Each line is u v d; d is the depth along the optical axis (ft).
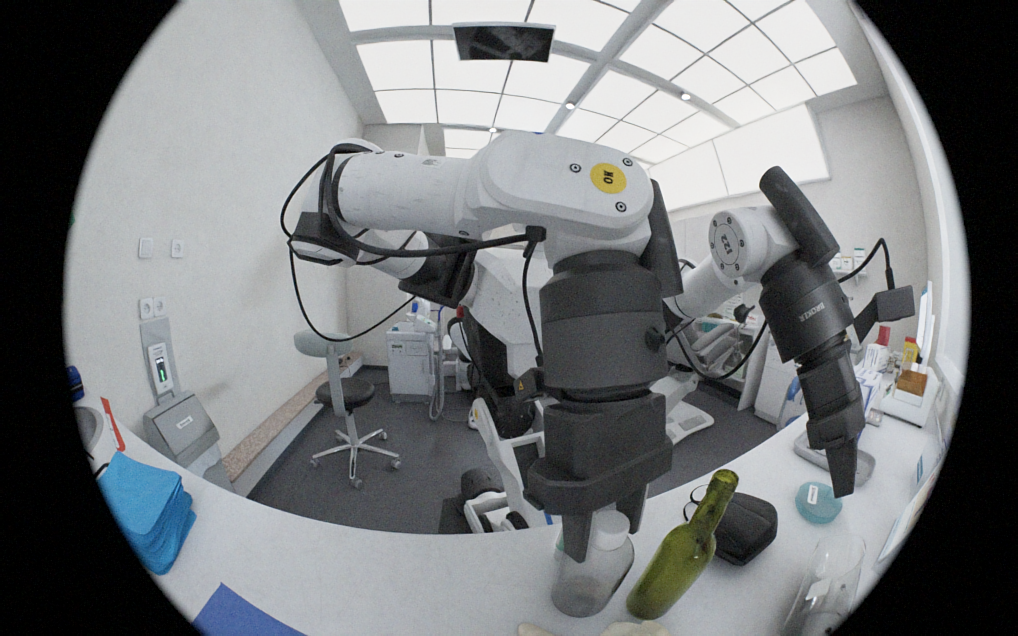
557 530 0.895
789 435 1.238
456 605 0.514
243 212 3.356
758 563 0.452
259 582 0.299
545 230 0.562
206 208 2.325
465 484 3.220
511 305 1.659
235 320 3.399
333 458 4.434
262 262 4.233
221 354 2.939
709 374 9.605
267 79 2.678
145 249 1.148
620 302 0.495
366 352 9.848
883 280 2.587
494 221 0.572
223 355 2.992
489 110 8.403
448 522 2.955
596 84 6.388
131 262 0.919
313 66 3.999
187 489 0.430
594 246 0.555
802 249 0.481
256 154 3.297
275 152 3.912
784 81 3.246
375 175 0.597
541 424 2.306
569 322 0.528
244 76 2.027
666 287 0.583
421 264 1.394
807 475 0.788
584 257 0.564
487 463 5.199
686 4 2.542
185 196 1.777
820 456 0.872
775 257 0.563
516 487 1.870
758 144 6.043
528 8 3.658
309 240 0.686
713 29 2.920
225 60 1.370
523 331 1.764
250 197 3.476
